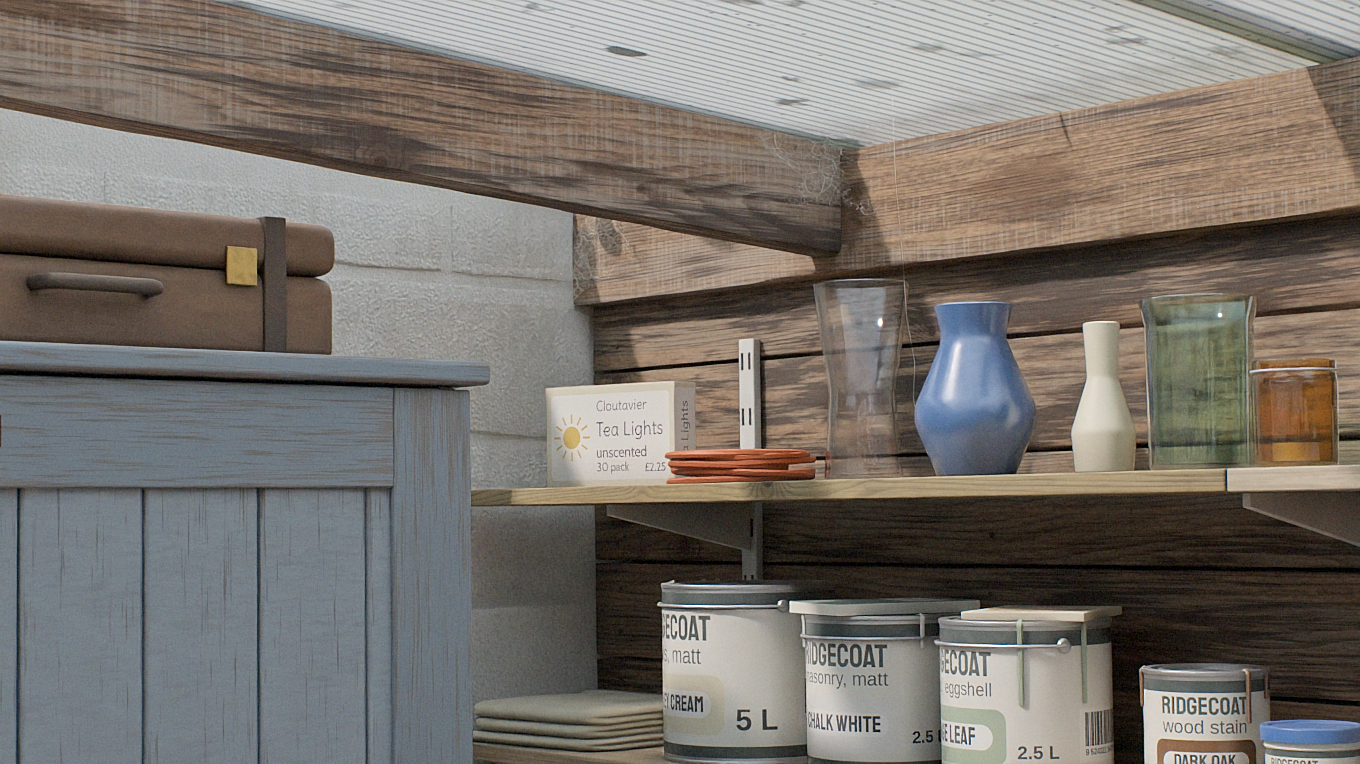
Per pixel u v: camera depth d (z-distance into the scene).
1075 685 2.021
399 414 2.020
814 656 2.211
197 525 1.890
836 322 2.498
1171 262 2.158
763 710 2.298
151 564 1.860
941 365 2.133
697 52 2.078
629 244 2.726
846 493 2.128
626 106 2.259
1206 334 2.125
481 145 2.137
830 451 2.500
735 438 2.619
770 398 2.575
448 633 2.043
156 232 1.985
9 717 1.772
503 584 2.716
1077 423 2.066
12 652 1.777
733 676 2.302
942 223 2.341
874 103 2.259
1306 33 1.936
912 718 2.163
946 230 2.337
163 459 1.863
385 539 2.013
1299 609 2.041
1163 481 1.852
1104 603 2.208
